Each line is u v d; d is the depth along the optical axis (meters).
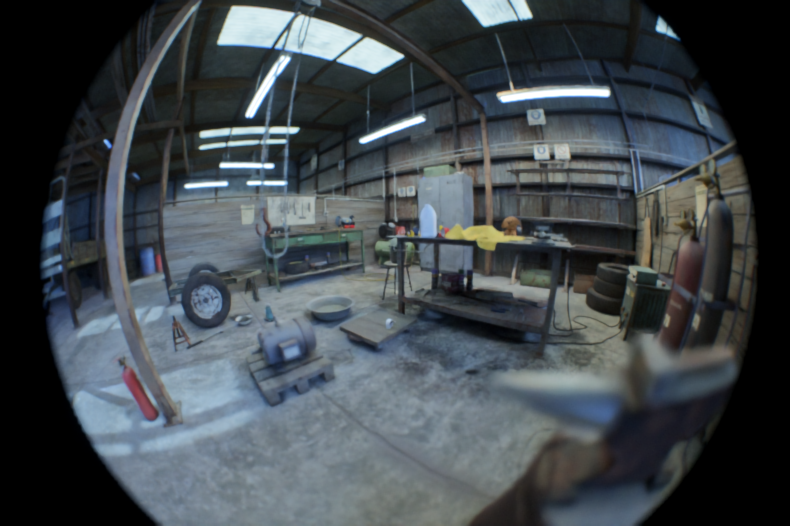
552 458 0.223
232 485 0.357
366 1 1.302
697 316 0.270
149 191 3.842
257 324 1.886
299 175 8.433
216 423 0.655
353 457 0.668
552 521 0.096
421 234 1.793
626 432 0.108
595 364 1.025
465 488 0.494
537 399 0.207
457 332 1.802
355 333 1.590
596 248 2.277
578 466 0.169
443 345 1.609
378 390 1.129
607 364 0.974
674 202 0.824
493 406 0.929
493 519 0.238
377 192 5.503
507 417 0.832
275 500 0.372
